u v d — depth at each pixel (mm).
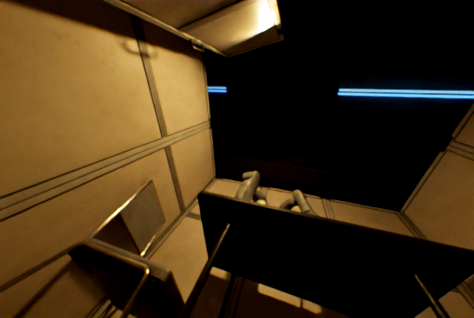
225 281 917
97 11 621
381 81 2849
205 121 1543
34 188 526
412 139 3102
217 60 3532
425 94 2660
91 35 614
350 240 539
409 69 2669
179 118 1174
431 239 1135
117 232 835
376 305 651
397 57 2648
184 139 1267
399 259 514
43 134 531
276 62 3207
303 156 3859
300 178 3406
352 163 3537
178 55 1072
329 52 2885
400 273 538
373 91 2809
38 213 547
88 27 602
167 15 597
